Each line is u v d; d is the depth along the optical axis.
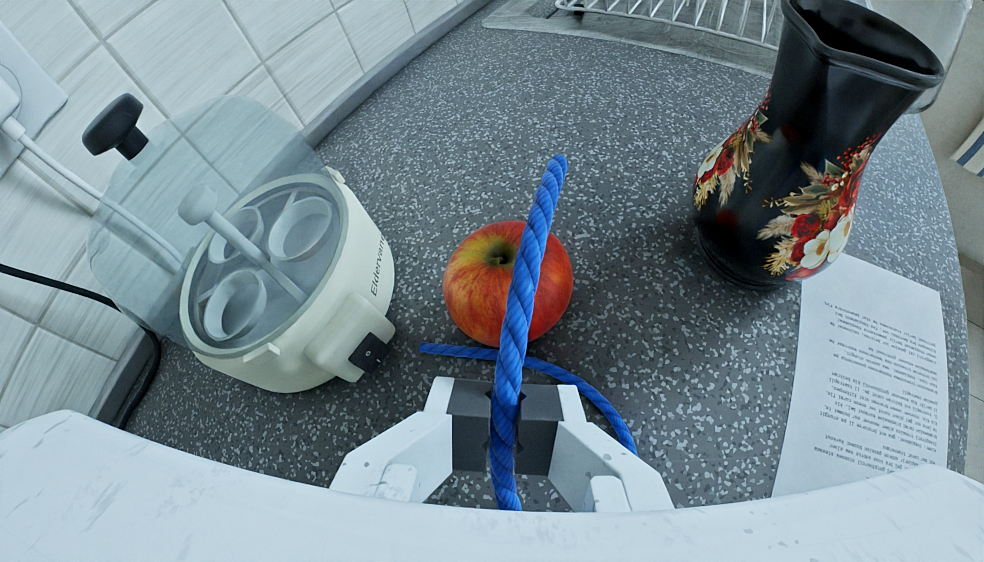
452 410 0.078
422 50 0.411
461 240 0.254
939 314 0.162
